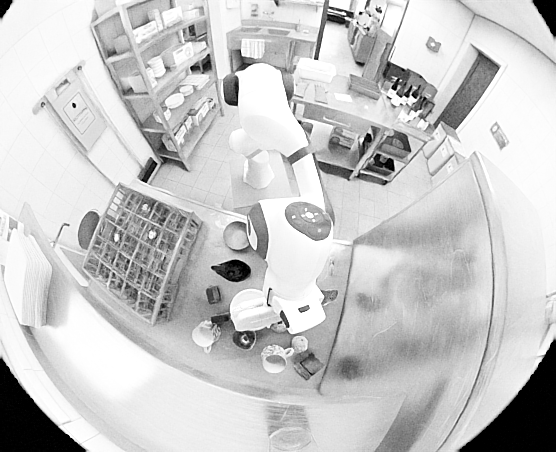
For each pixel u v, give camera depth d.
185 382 0.133
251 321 0.292
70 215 0.821
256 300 0.292
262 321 0.302
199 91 1.715
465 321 0.126
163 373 0.134
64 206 0.757
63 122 0.623
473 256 0.170
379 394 0.128
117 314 0.509
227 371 0.474
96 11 0.423
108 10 0.432
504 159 0.909
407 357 0.205
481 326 0.088
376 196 1.895
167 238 0.683
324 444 0.071
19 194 0.330
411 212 0.413
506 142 0.853
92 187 1.040
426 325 0.211
